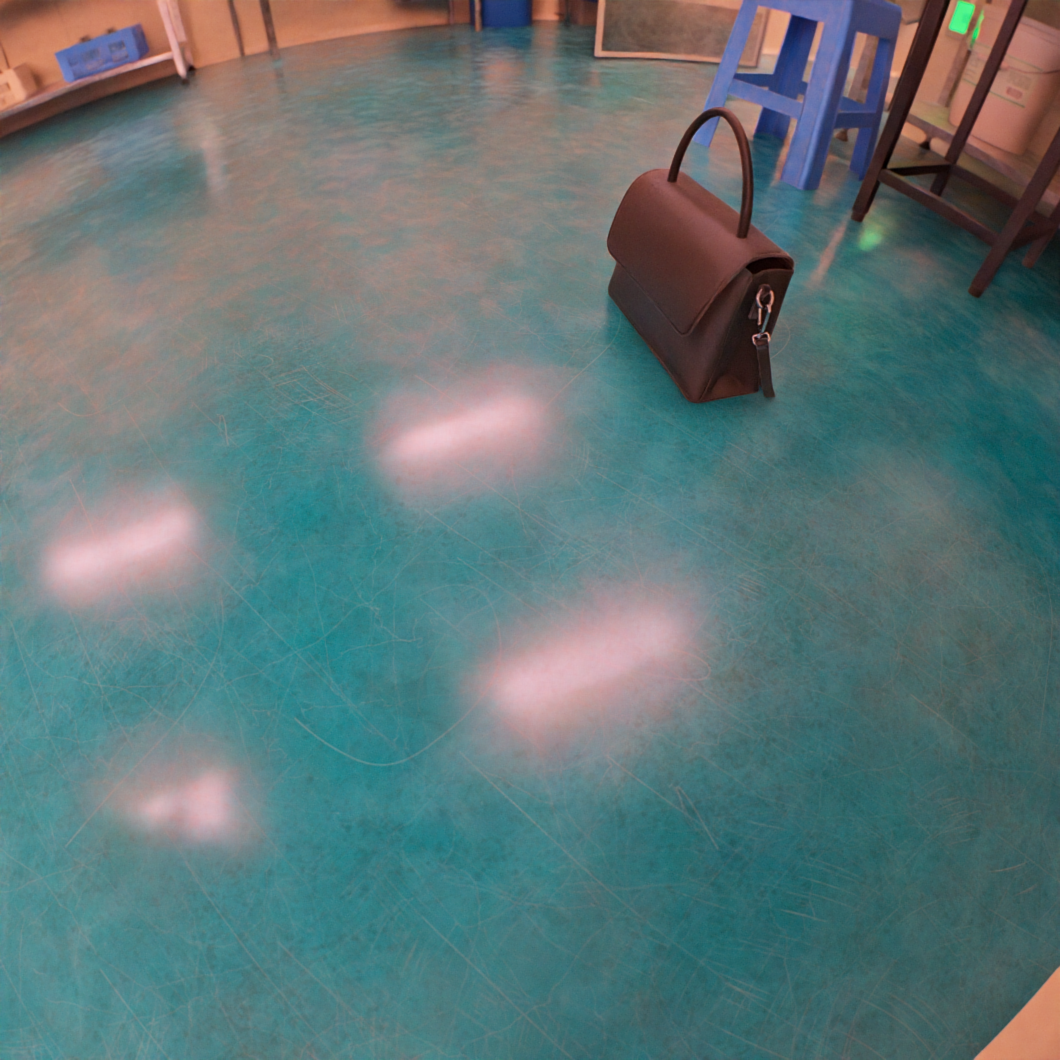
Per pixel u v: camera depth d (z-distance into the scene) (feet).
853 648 1.486
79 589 1.526
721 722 1.370
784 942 1.050
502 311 2.347
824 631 1.518
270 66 6.561
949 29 4.038
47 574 1.550
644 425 1.964
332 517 1.709
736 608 1.560
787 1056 0.893
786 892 1.119
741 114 4.747
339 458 1.848
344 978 0.999
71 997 0.873
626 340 2.249
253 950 1.014
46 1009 0.841
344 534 1.675
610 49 6.155
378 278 2.513
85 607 1.491
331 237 2.788
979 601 1.574
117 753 1.249
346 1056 0.896
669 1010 0.975
